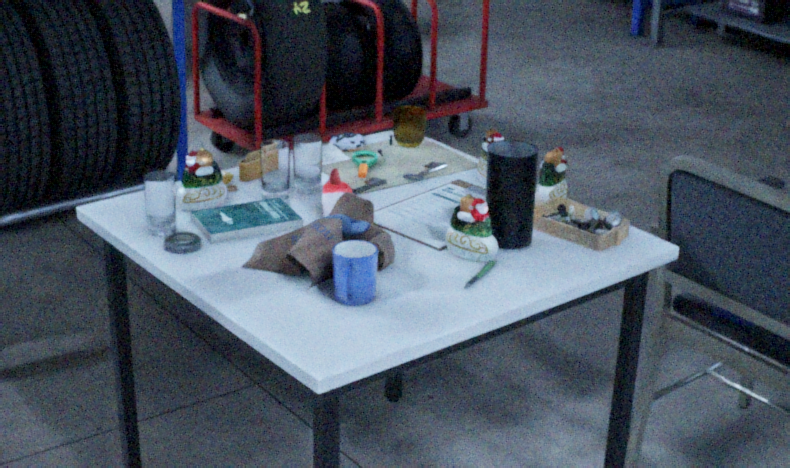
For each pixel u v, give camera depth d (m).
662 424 3.373
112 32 4.221
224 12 4.766
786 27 6.571
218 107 5.050
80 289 4.041
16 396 3.428
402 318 2.299
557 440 3.300
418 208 2.754
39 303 3.944
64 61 4.099
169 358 3.653
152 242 2.576
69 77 4.097
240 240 2.593
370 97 5.237
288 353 2.173
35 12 4.142
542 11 7.515
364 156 3.041
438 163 2.985
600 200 4.814
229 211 2.677
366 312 2.317
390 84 5.193
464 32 7.010
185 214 2.710
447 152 3.078
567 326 3.883
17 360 3.611
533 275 2.471
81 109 4.125
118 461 3.163
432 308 2.337
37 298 3.975
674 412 3.429
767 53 6.862
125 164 4.374
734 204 2.690
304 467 3.169
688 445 3.278
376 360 2.164
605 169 5.117
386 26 5.099
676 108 5.880
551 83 6.174
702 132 5.577
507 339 3.802
